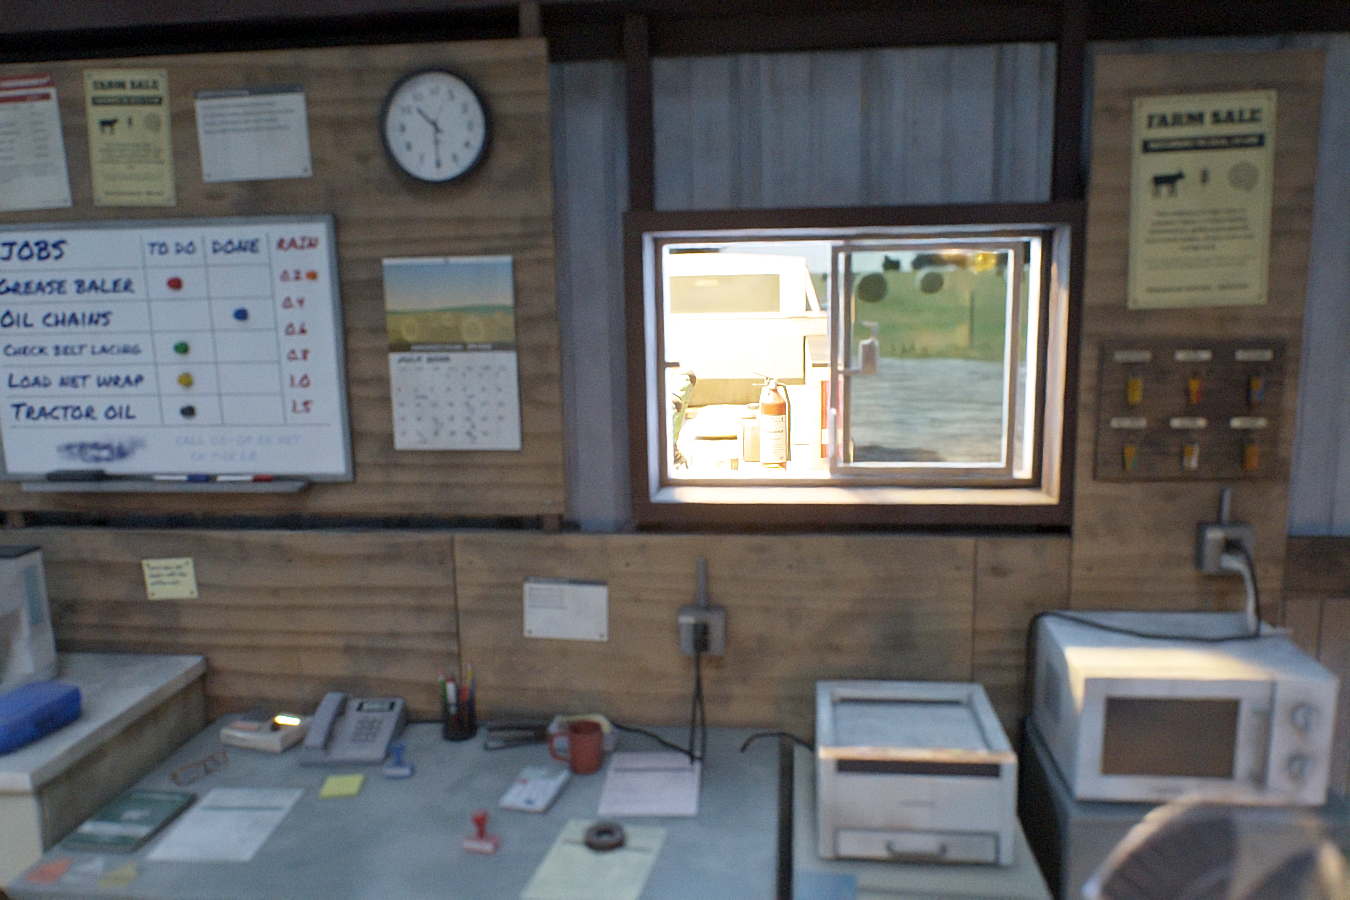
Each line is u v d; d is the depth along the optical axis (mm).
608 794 2105
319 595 2462
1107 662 1934
